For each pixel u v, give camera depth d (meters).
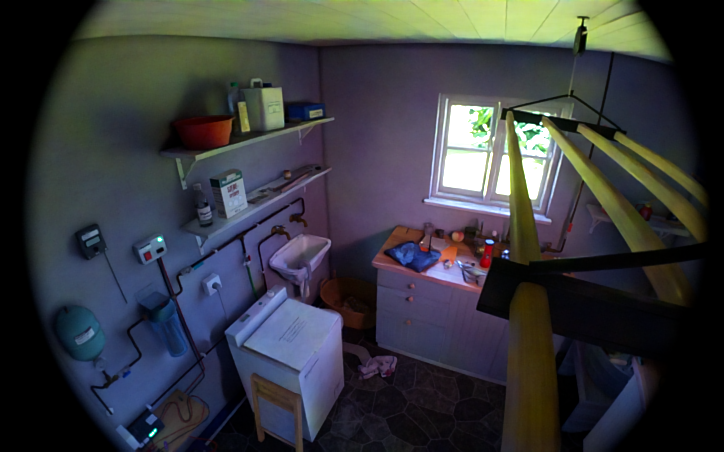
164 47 1.103
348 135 2.274
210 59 1.319
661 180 0.375
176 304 1.383
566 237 1.835
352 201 2.503
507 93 1.738
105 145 0.979
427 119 1.993
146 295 1.225
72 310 0.862
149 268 1.227
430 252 1.995
